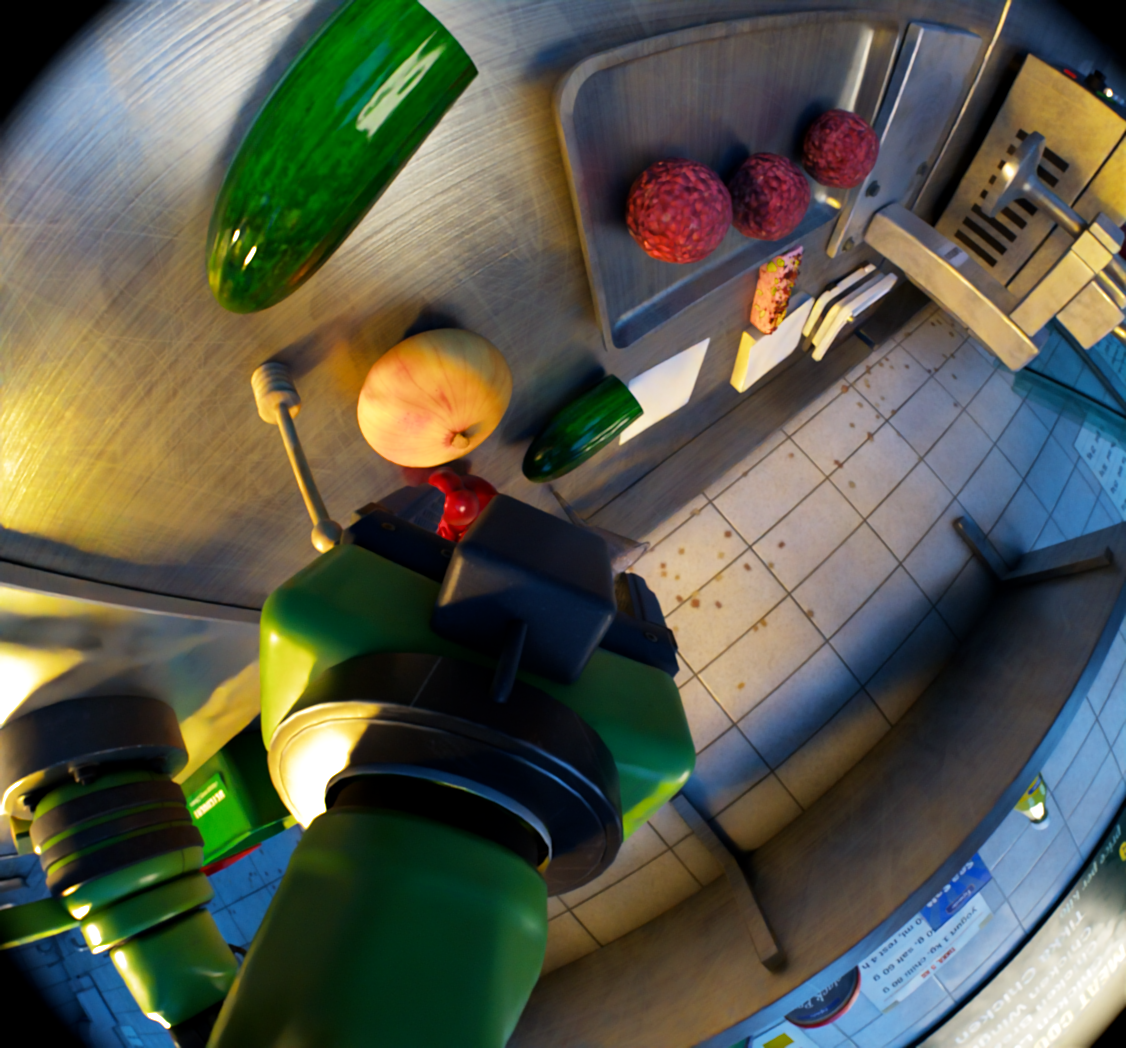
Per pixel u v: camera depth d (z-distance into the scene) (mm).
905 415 661
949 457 629
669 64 134
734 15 118
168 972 114
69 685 153
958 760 355
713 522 653
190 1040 90
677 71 139
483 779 55
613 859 66
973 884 306
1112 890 307
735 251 301
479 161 143
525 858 54
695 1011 279
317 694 55
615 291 268
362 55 59
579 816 59
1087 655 281
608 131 157
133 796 171
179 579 203
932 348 692
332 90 63
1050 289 228
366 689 53
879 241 369
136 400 118
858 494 635
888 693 546
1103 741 429
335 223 97
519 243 194
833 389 691
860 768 504
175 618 201
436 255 172
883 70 160
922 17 130
